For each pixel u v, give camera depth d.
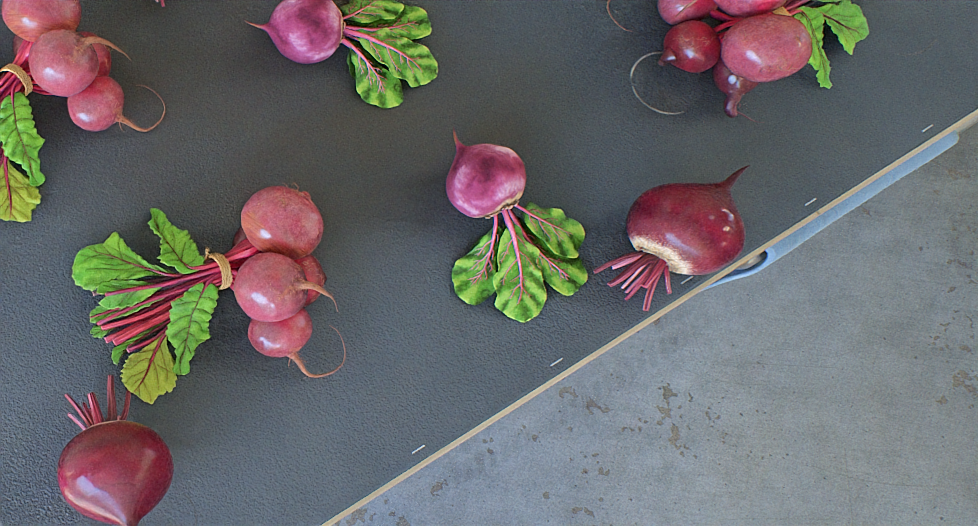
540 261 0.727
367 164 0.759
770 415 1.567
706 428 1.558
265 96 0.773
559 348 0.720
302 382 0.709
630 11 0.803
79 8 0.707
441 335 0.721
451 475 1.528
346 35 0.766
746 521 1.518
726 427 1.560
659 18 0.802
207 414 0.700
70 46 0.671
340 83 0.778
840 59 0.795
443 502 1.516
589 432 1.552
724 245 0.666
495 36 0.793
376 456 0.695
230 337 0.717
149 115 0.766
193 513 0.680
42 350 0.711
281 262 0.634
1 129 0.722
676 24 0.784
